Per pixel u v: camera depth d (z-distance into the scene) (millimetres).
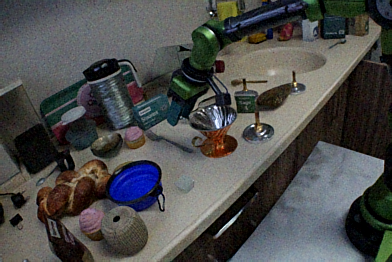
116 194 526
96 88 722
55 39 729
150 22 958
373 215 434
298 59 1188
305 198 641
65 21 730
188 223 443
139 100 980
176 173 568
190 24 1099
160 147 672
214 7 1112
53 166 720
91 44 825
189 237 430
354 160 703
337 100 944
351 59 914
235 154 577
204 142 637
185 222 446
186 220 449
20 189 654
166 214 472
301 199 642
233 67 1078
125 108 789
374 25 1330
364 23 1126
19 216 525
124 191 546
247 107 705
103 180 540
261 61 1250
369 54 1467
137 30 932
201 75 467
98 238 440
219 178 523
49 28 701
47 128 807
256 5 1374
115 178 534
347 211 567
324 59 992
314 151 786
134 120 828
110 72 709
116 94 750
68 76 806
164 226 448
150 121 765
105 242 440
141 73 1013
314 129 906
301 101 711
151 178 556
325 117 969
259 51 1229
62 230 349
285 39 1288
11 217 551
